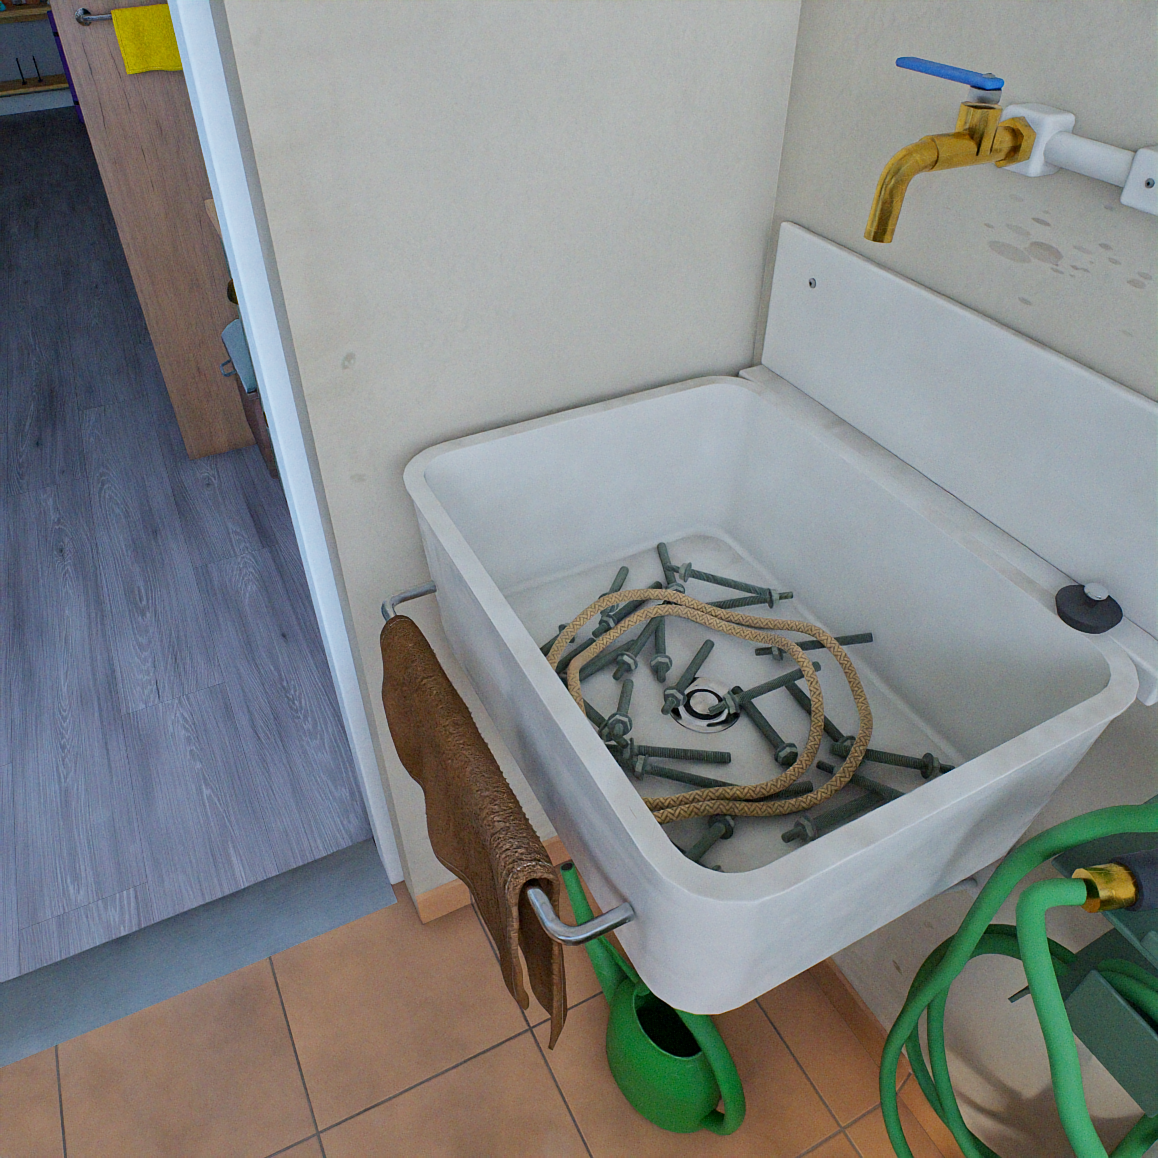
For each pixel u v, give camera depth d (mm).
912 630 764
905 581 757
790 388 887
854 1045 1175
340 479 812
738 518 960
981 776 520
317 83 613
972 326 669
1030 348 630
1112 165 523
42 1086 1128
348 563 872
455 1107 1118
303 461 868
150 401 2544
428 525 741
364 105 636
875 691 808
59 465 2285
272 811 1467
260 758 1552
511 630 617
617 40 691
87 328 2940
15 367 2724
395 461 828
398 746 809
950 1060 1010
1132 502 592
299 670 1717
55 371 2699
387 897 1345
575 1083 1141
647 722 781
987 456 694
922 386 734
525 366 833
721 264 868
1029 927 461
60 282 3263
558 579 931
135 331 2916
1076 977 604
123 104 1774
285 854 1404
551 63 679
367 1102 1122
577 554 936
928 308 703
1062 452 631
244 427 2314
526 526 884
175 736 1589
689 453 932
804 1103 1119
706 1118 1060
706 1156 1073
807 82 765
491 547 878
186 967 1253
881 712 789
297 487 881
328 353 736
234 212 706
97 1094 1122
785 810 694
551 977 707
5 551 2006
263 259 736
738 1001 587
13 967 1253
